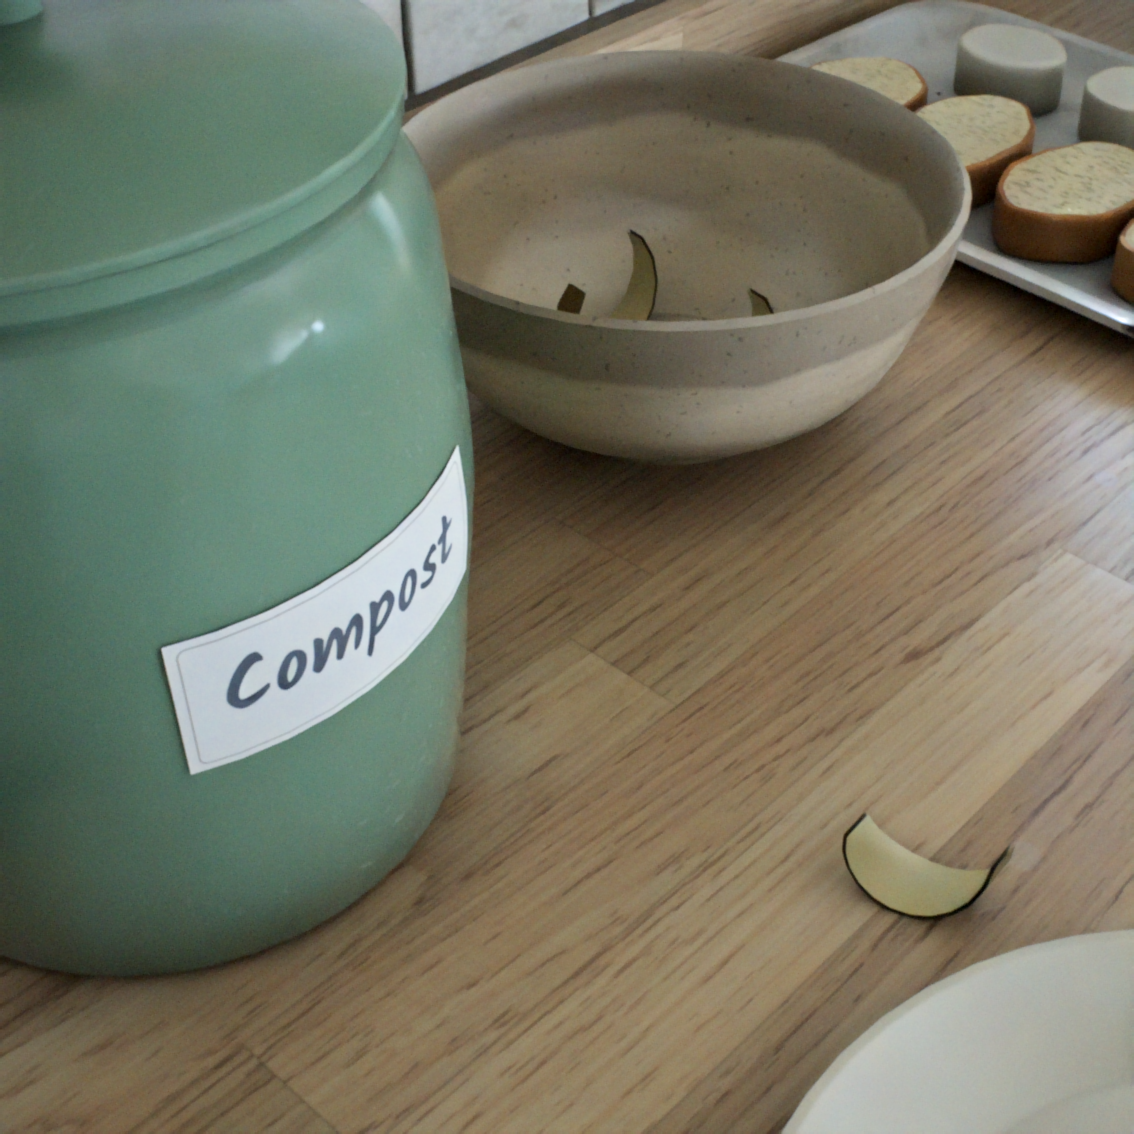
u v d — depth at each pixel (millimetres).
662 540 536
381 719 388
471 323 497
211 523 326
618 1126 378
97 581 322
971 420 583
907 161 576
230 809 371
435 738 422
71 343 302
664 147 627
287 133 317
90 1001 406
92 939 394
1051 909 422
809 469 563
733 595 516
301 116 322
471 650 499
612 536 538
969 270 660
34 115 305
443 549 384
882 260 586
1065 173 670
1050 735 468
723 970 410
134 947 397
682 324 471
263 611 342
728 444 517
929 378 603
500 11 681
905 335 521
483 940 419
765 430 515
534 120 613
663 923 422
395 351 346
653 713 478
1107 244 654
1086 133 730
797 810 449
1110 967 378
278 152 313
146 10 337
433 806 439
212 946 402
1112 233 652
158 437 311
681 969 411
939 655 494
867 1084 356
